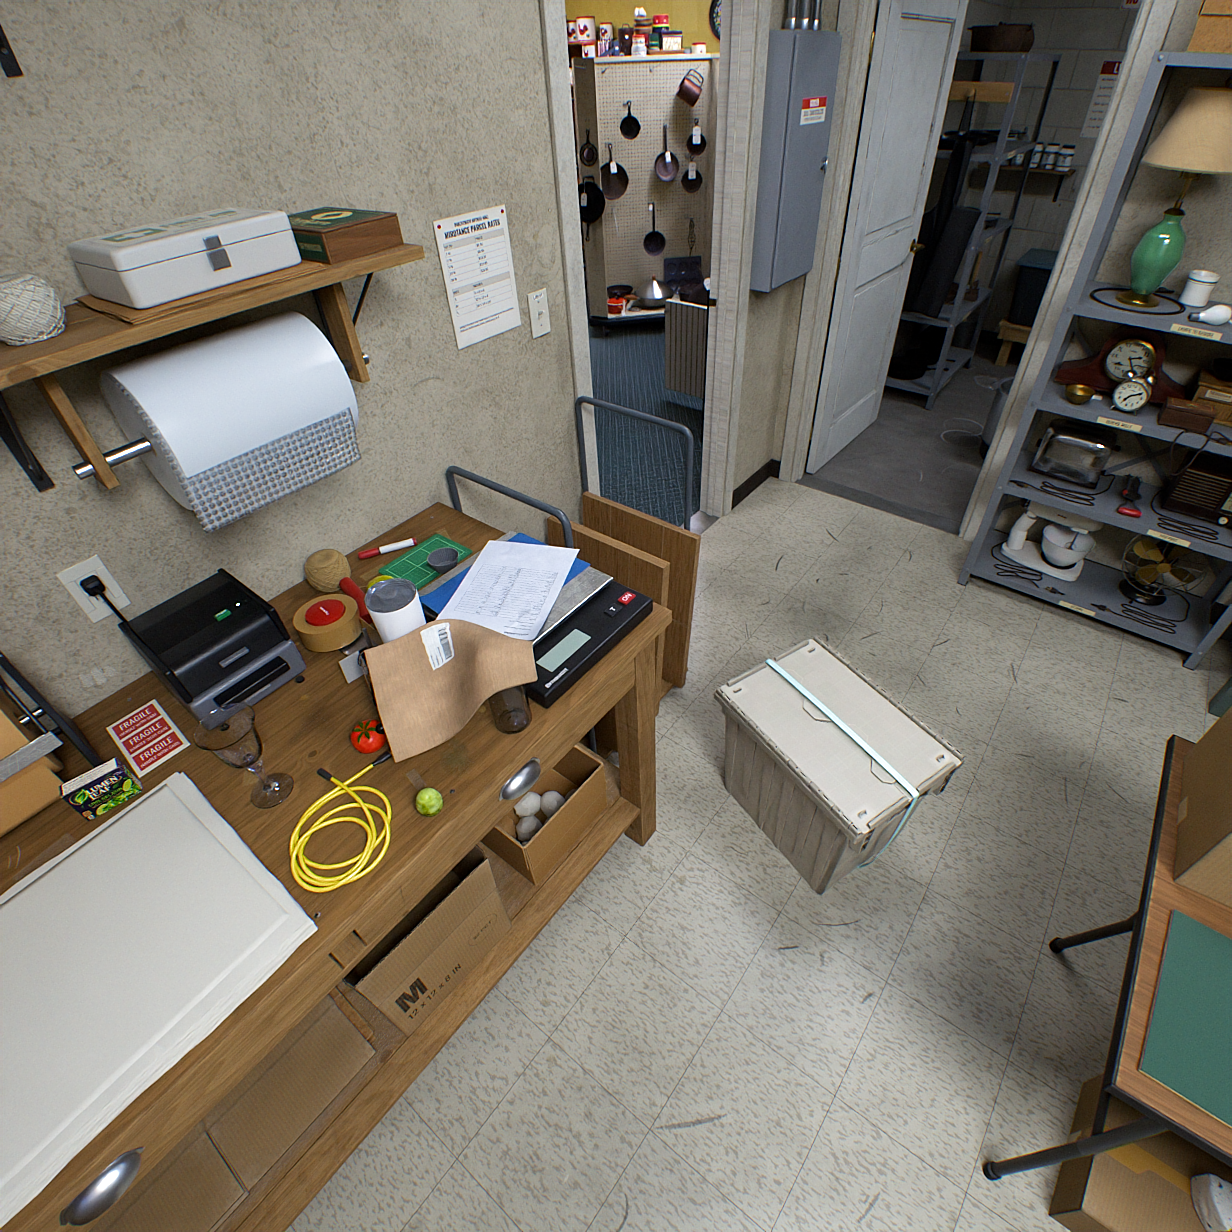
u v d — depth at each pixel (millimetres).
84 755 1009
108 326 808
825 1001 1547
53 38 786
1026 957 1598
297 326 1006
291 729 1106
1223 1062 773
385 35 1114
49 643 1076
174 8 871
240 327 981
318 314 1232
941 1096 1387
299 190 1113
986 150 3221
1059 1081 1392
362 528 1516
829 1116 1371
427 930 1189
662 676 2288
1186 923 907
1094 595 2482
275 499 1313
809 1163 1310
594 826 1695
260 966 781
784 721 1660
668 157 4788
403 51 1150
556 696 1118
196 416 892
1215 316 1750
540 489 1983
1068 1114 1344
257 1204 1118
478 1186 1299
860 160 2463
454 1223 1254
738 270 2391
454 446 1642
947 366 4215
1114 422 2035
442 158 1301
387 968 1135
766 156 2168
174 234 831
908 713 1650
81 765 1058
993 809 1918
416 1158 1337
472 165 1362
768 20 1921
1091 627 2489
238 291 887
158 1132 757
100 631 1137
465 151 1335
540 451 1913
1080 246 2088
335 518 1446
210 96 952
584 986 1595
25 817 942
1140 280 1875
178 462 888
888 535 2995
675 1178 1301
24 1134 645
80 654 1124
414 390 1479
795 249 2445
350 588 1321
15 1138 642
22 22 756
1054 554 2526
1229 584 2369
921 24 2371
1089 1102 1309
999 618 2547
